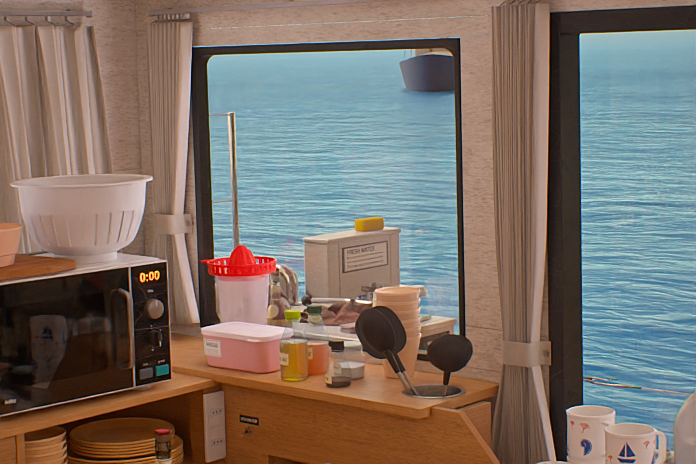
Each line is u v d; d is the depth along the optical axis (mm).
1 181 3262
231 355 3142
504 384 2914
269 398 3066
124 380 2974
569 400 2874
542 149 2802
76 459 3033
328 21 3170
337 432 2947
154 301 2992
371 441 2889
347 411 2924
